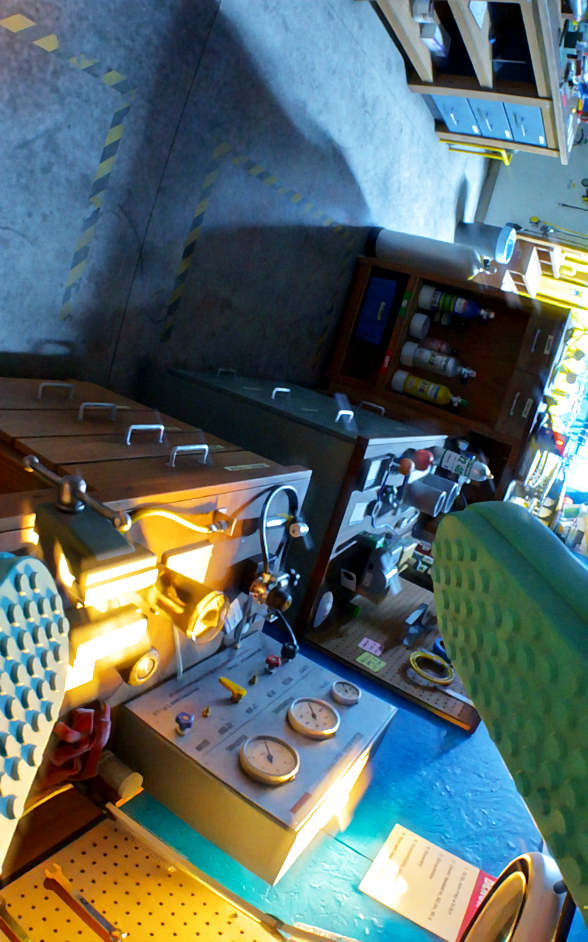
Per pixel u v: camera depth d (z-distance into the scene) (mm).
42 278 1423
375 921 796
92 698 856
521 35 2360
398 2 1985
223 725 964
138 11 1259
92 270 1559
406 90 2652
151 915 689
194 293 1983
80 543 542
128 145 1461
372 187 2766
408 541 1970
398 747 1300
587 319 5322
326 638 1698
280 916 770
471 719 1452
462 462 2111
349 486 1552
